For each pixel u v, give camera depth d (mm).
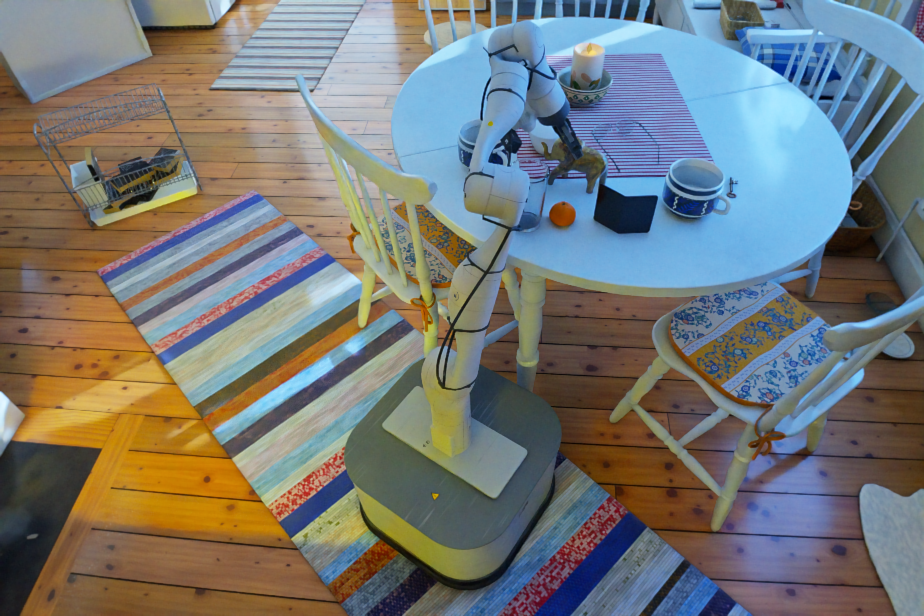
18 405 1973
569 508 1685
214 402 1954
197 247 2462
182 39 3827
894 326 981
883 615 1468
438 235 1774
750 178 1460
